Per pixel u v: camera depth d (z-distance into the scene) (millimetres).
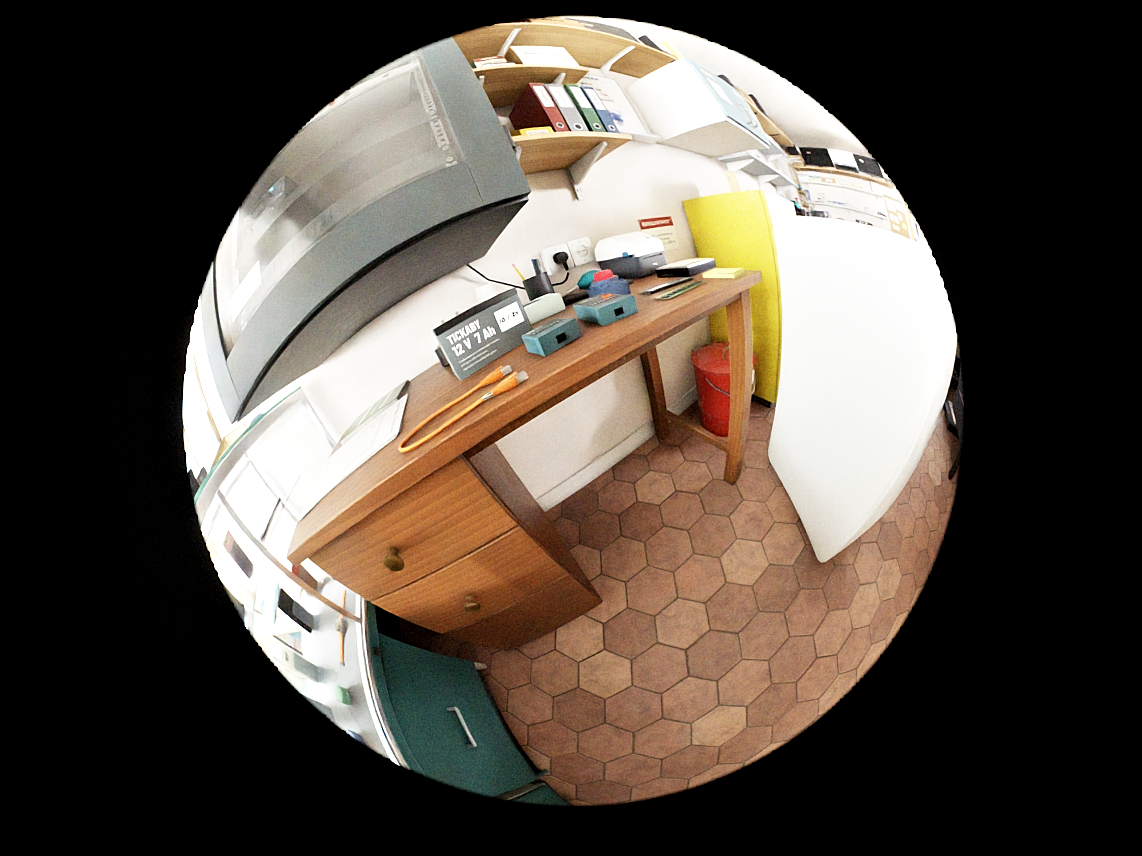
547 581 450
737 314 475
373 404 541
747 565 555
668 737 182
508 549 364
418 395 427
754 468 819
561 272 722
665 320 317
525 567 400
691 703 267
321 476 315
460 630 400
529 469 933
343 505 203
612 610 615
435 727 127
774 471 759
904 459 131
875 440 227
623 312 346
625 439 1105
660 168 688
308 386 446
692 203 743
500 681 452
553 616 540
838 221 158
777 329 768
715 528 711
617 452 1106
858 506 270
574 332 331
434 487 270
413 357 609
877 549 252
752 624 395
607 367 343
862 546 316
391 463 239
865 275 160
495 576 376
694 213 773
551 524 903
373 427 386
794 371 533
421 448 240
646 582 658
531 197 576
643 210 747
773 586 452
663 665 410
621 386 997
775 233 380
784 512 618
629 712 303
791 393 574
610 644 519
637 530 829
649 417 1143
